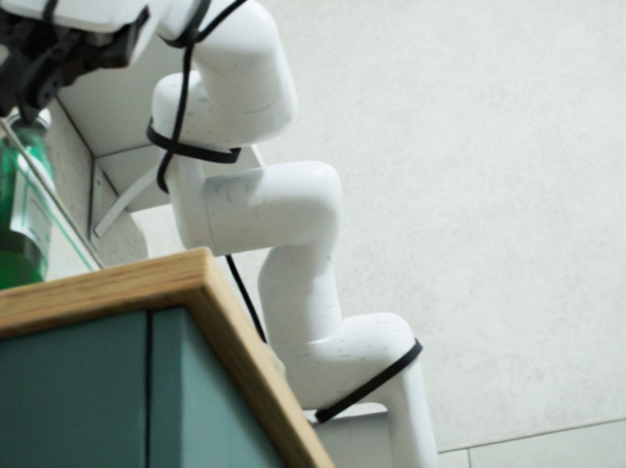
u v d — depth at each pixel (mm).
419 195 1974
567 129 1970
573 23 2093
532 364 1753
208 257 681
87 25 930
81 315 684
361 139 2072
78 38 929
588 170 1915
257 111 1296
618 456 1633
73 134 1678
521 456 1669
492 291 1838
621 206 1862
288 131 2126
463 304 1839
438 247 1908
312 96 2157
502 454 1677
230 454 702
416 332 1833
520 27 2119
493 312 1818
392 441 1415
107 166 1739
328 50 2210
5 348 691
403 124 2066
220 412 699
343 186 2025
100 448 637
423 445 1416
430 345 1814
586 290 1797
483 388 1752
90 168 1713
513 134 1993
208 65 1229
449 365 1787
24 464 644
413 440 1408
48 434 651
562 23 2099
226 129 1325
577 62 2043
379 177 2016
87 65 934
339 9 2261
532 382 1737
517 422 1709
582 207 1880
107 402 652
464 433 1721
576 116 1980
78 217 1632
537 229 1879
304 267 1407
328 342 1415
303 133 2114
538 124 1991
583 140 1950
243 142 1343
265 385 747
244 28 1233
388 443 1416
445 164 1995
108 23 927
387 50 2172
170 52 1589
